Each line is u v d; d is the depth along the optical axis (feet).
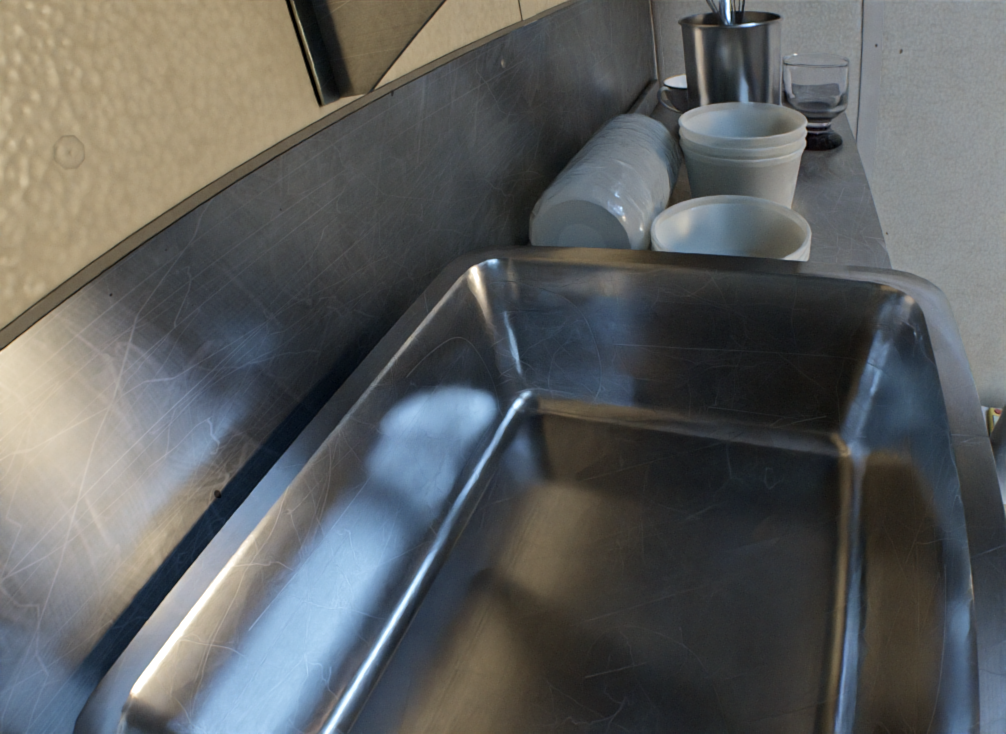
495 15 1.303
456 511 1.050
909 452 0.681
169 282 0.657
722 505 0.947
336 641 0.801
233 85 0.698
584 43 1.874
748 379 1.003
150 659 0.552
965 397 0.598
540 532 0.989
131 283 0.610
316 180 0.861
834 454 0.960
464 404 1.091
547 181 1.691
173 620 0.591
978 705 0.351
